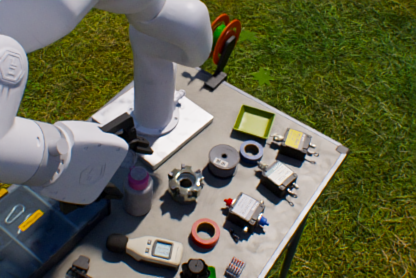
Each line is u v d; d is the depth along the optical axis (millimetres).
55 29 770
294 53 2745
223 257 1224
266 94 2548
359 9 3010
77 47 2679
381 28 2890
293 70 2663
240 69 2640
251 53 2713
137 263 1202
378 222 2151
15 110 659
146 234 1247
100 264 1196
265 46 2771
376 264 2039
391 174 2299
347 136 2424
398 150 2370
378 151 2377
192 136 1425
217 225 1251
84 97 2464
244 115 1488
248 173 1372
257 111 1488
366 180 2280
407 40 2851
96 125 783
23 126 677
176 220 1274
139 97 1351
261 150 1397
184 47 1131
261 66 2675
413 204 2222
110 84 2516
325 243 2082
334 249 2053
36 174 689
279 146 1434
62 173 718
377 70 2690
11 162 654
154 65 1275
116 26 2789
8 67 639
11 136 653
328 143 1451
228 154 1355
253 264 1218
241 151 1391
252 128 1460
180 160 1384
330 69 2653
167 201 1305
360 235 2104
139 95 1347
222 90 1550
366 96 2589
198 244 1230
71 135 728
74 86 2512
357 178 2283
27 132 675
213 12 2909
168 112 1392
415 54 2800
